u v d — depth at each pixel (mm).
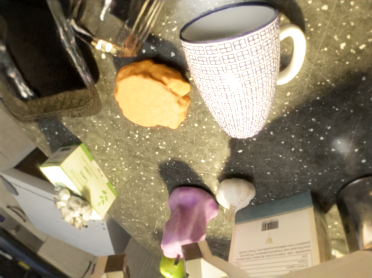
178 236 338
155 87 251
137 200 492
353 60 207
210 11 209
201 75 187
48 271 1524
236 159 335
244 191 324
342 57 209
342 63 213
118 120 357
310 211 303
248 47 156
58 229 962
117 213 560
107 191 469
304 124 268
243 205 334
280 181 336
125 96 274
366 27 185
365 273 71
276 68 184
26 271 1848
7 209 1437
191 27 208
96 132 391
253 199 379
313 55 218
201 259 109
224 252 525
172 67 274
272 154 310
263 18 194
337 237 378
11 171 798
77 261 1728
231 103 196
